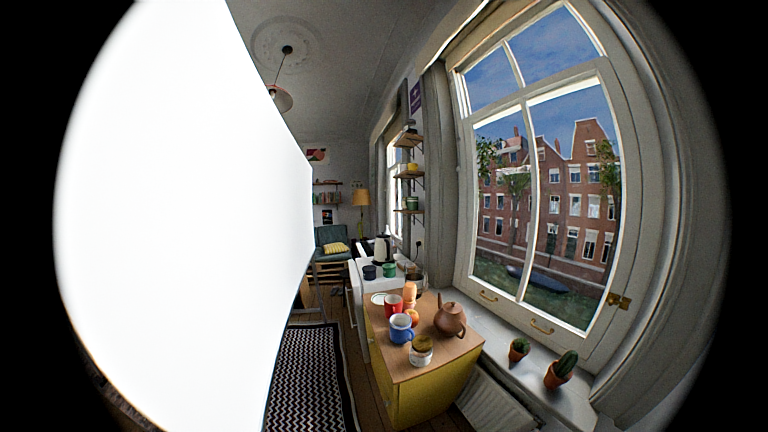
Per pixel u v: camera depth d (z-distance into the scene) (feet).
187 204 0.307
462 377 1.456
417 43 2.384
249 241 0.909
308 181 3.656
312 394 1.987
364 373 2.884
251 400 0.320
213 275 0.457
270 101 0.953
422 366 1.145
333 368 2.890
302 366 2.719
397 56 2.970
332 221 9.835
